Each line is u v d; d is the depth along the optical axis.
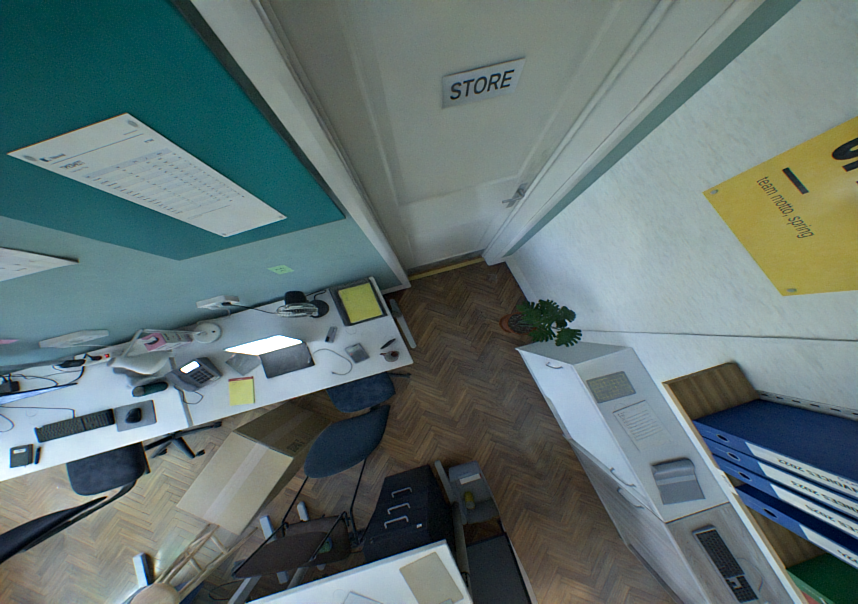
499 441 1.811
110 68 0.250
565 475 1.768
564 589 1.643
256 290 1.088
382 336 1.234
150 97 0.283
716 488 1.043
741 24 0.424
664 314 0.917
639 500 1.142
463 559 1.277
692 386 0.740
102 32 0.225
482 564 1.441
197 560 1.679
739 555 0.999
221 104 0.310
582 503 1.735
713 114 0.564
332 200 0.574
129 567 1.674
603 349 1.245
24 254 0.487
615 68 0.554
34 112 0.268
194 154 0.366
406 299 2.007
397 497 1.482
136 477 1.352
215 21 0.243
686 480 1.044
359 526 1.714
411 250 1.457
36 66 0.235
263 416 1.574
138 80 0.265
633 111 0.573
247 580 1.441
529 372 1.900
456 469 1.736
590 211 1.015
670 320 0.905
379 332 1.237
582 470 1.773
